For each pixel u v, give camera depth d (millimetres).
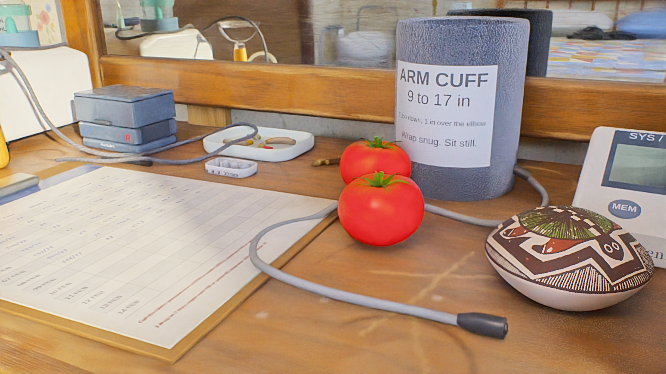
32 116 656
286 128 723
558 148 584
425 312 311
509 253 317
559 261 300
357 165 461
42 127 671
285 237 407
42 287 346
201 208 462
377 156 458
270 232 416
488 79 443
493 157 468
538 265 303
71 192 503
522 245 315
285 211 453
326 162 574
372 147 466
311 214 446
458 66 440
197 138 674
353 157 465
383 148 470
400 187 382
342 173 475
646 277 301
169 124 648
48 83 671
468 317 298
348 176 468
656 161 393
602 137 420
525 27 449
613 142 414
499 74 445
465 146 460
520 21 474
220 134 657
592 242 304
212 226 428
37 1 850
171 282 349
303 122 709
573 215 321
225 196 487
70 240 409
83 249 395
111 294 337
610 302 300
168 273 360
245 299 335
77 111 643
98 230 425
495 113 455
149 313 317
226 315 318
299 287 337
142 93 624
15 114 635
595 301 296
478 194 475
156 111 628
